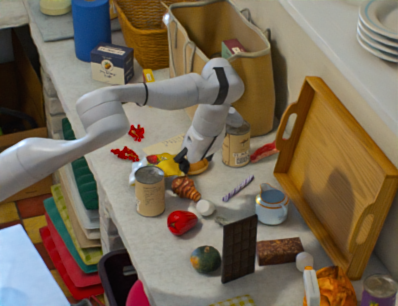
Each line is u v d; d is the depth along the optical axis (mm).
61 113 3786
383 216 2465
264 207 2696
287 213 2729
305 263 2562
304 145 2814
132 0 3469
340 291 2422
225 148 2911
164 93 2316
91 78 3315
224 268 2520
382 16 1785
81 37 3348
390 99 1667
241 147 2895
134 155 2952
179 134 3065
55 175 3941
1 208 4051
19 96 4400
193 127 2565
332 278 2459
